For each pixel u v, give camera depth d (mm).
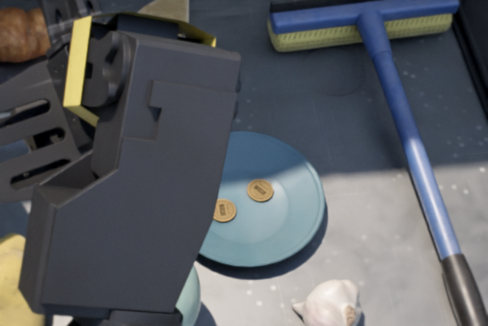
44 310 435
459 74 1279
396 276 1113
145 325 448
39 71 536
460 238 1146
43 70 537
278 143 1176
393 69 1213
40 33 1215
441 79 1272
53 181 460
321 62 1274
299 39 1254
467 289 1073
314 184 1151
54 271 430
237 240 1121
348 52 1286
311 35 1255
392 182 1181
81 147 533
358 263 1119
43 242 431
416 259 1127
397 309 1091
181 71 436
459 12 1320
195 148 441
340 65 1273
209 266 1104
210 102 440
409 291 1104
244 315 1075
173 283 450
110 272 439
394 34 1284
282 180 1164
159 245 444
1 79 1225
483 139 1225
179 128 437
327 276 1108
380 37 1230
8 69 1235
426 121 1234
